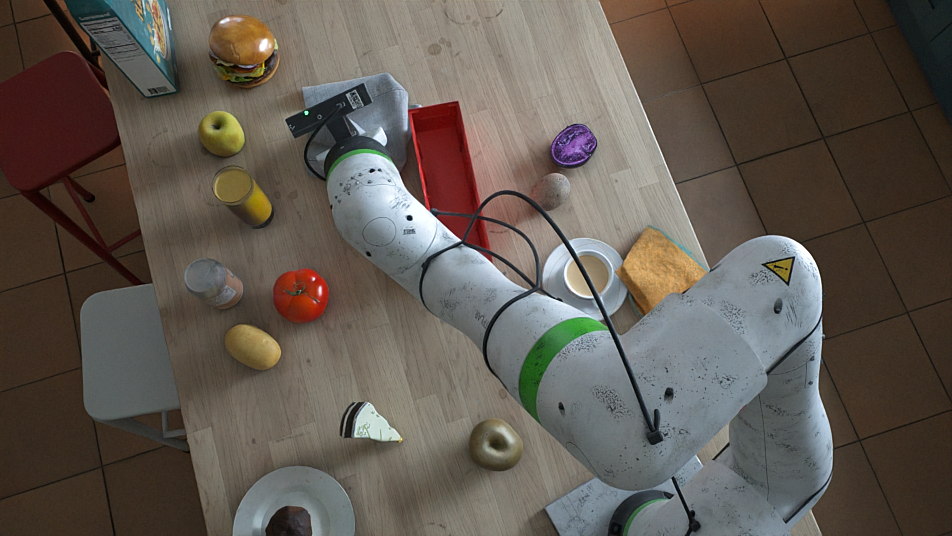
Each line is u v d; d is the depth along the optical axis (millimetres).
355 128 1144
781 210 2272
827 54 2404
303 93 1344
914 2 2250
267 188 1320
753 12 2442
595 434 638
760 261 678
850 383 2142
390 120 1334
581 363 679
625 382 641
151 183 1322
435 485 1194
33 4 2444
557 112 1358
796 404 790
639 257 1257
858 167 2307
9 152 1616
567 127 1314
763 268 672
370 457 1205
